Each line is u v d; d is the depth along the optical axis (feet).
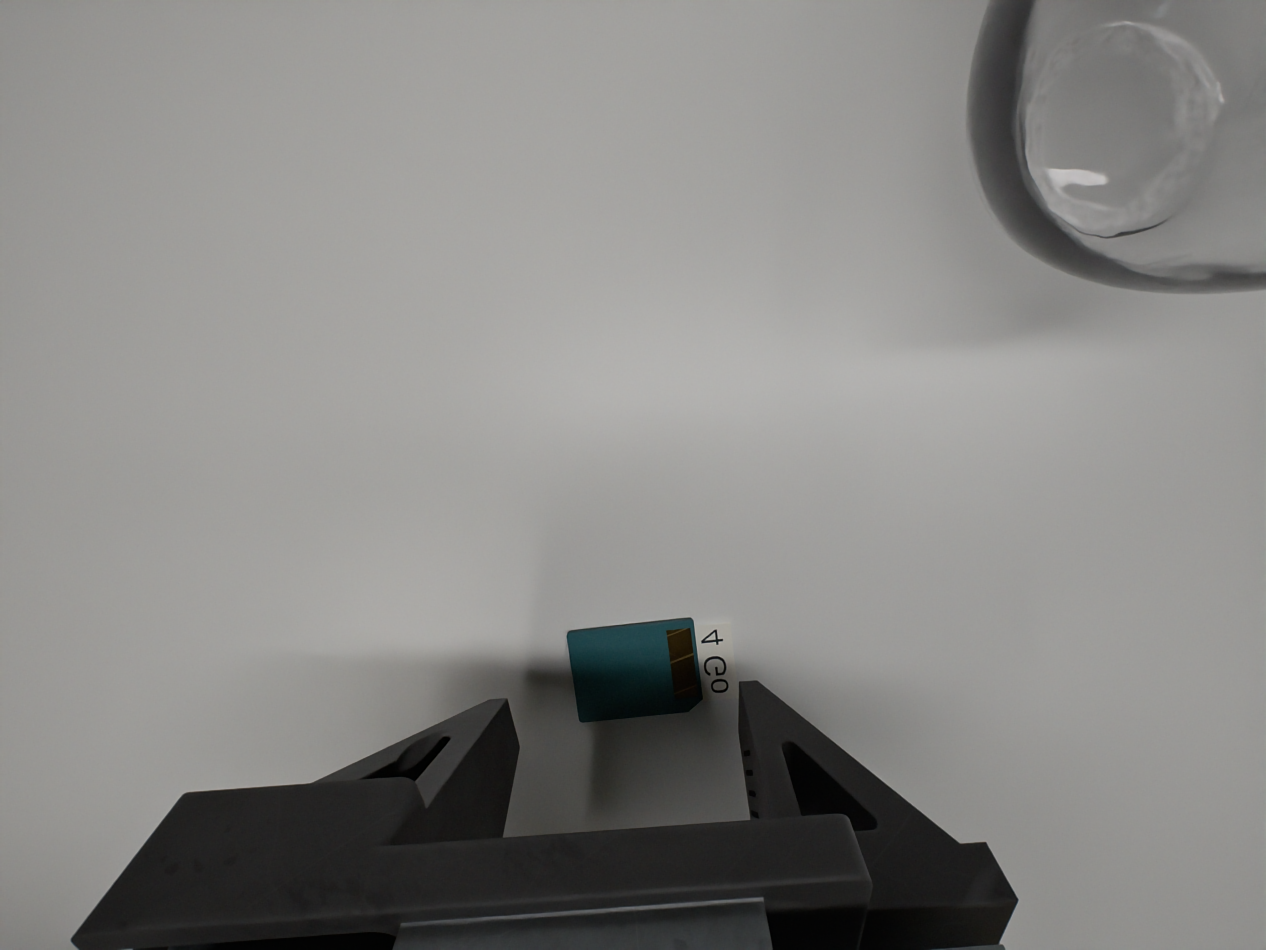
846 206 0.403
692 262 0.411
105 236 0.423
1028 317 0.408
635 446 0.429
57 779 0.480
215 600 0.455
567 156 0.405
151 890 0.202
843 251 0.407
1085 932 0.465
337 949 0.210
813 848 0.200
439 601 0.449
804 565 0.436
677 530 0.436
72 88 0.411
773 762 0.324
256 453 0.439
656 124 0.401
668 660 0.441
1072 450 0.418
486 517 0.439
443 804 0.266
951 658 0.441
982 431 0.419
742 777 0.459
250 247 0.420
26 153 0.418
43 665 0.467
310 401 0.433
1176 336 0.406
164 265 0.424
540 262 0.415
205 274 0.424
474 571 0.445
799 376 0.418
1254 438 0.413
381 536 0.444
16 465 0.447
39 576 0.458
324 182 0.413
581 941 0.186
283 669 0.461
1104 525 0.424
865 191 0.401
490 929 0.191
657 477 0.431
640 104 0.399
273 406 0.434
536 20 0.395
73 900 0.493
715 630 0.440
